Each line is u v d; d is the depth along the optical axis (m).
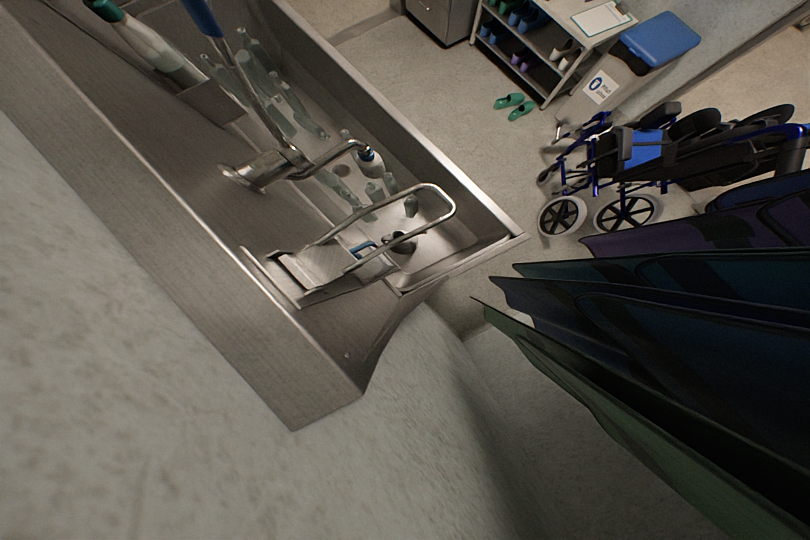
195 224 0.146
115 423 0.089
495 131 1.493
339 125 0.808
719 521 0.208
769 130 0.517
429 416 0.296
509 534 0.233
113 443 0.085
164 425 0.099
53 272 0.110
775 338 0.151
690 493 0.224
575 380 0.219
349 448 0.163
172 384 0.112
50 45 0.170
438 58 1.530
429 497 0.187
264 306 0.142
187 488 0.090
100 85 0.183
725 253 0.239
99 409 0.088
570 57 1.217
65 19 0.235
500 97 1.507
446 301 1.426
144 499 0.080
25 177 0.134
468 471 0.266
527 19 1.230
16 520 0.062
